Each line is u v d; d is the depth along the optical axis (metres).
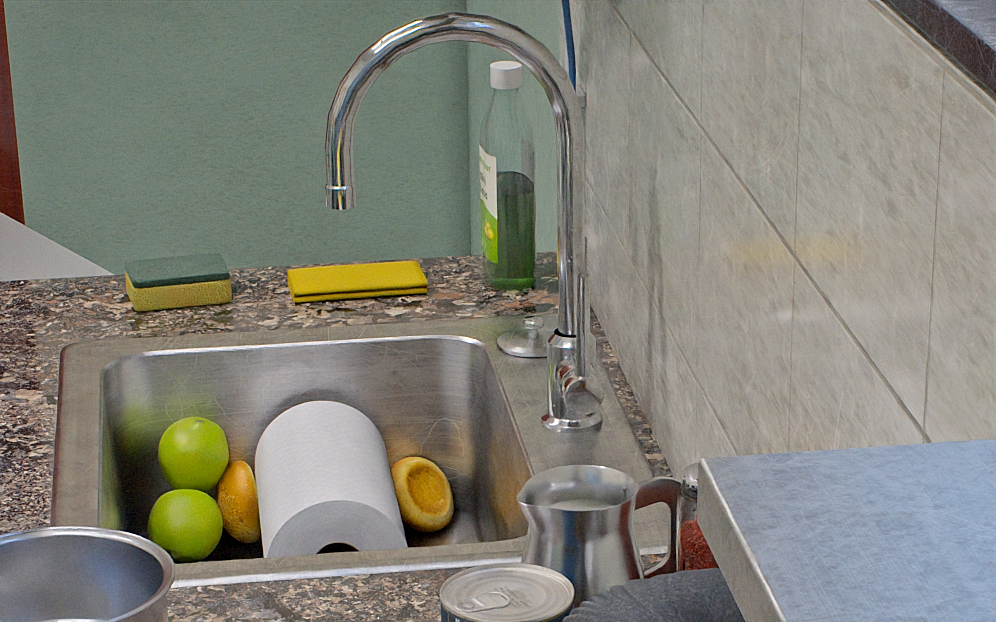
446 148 3.553
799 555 0.705
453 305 2.536
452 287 2.583
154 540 2.382
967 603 0.678
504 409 2.313
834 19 1.529
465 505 2.501
